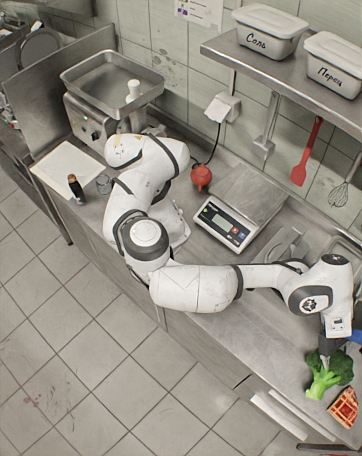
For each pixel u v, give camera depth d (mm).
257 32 687
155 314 1650
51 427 1629
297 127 1078
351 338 793
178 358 1851
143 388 1764
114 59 1254
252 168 1351
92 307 2002
